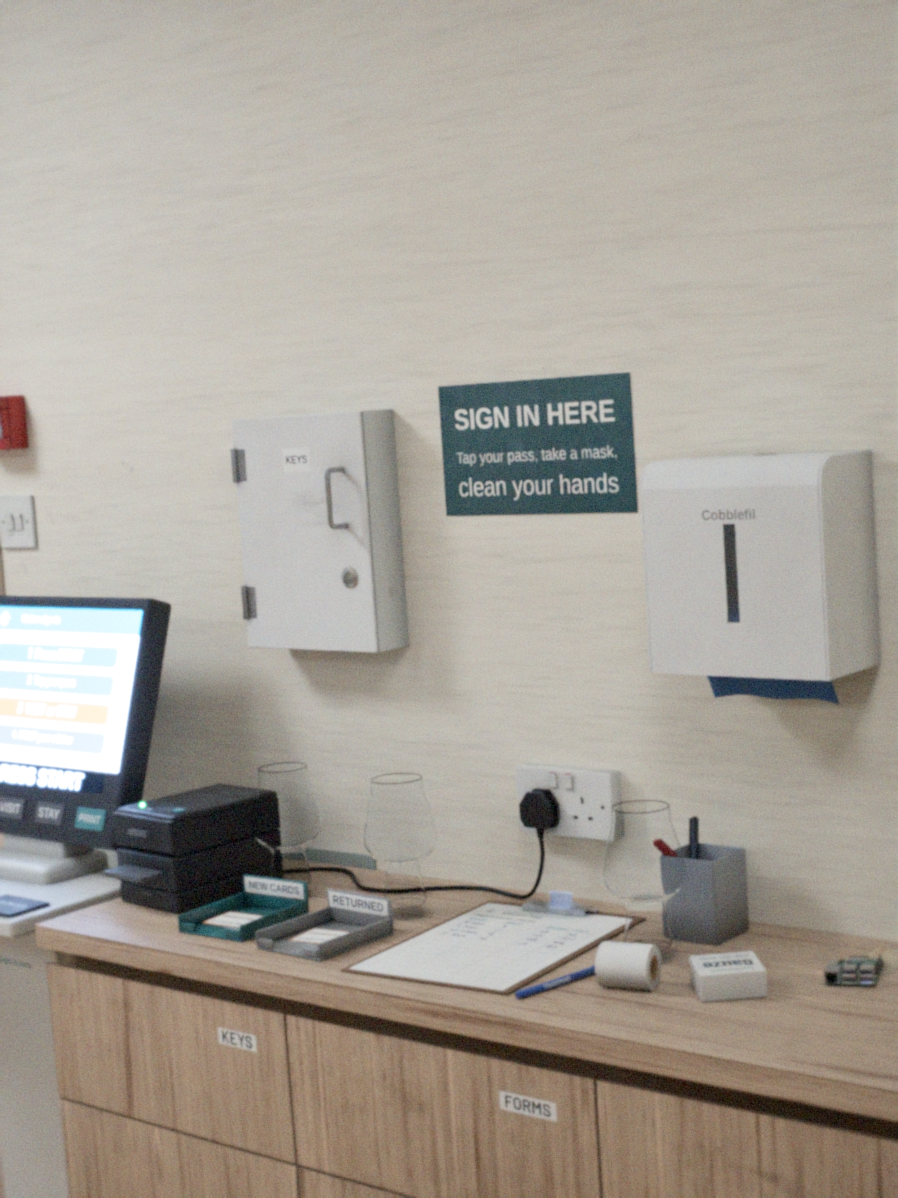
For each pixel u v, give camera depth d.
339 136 2.506
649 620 2.139
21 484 3.019
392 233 2.468
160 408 2.790
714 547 2.073
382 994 2.067
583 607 2.348
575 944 2.190
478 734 2.481
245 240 2.638
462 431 2.433
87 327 2.872
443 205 2.409
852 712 2.129
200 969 2.254
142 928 2.397
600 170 2.253
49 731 2.730
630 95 2.213
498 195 2.353
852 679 2.124
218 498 2.736
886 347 2.048
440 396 2.449
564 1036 1.913
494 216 2.361
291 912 2.375
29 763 2.745
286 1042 2.191
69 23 2.815
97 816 2.627
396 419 2.503
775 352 2.135
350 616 2.507
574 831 2.366
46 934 2.437
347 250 2.521
